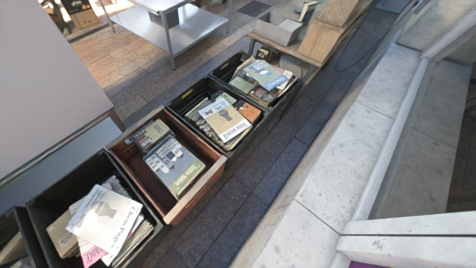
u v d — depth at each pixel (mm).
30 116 793
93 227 756
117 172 1191
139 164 1218
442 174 912
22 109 755
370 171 933
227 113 1074
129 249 733
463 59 1409
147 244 753
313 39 1175
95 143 1525
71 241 764
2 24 576
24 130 809
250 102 1171
